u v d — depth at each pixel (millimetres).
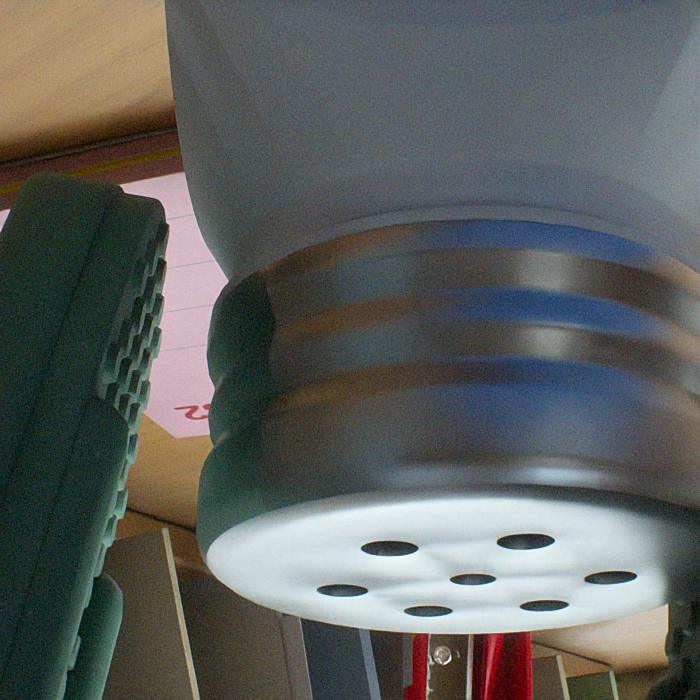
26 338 93
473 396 85
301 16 97
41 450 88
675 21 96
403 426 85
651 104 97
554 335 88
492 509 86
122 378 103
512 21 95
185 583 420
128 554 380
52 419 90
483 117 95
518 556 95
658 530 90
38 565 83
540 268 90
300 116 98
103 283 98
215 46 100
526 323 88
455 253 90
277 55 98
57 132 224
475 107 95
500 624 113
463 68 95
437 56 95
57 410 90
